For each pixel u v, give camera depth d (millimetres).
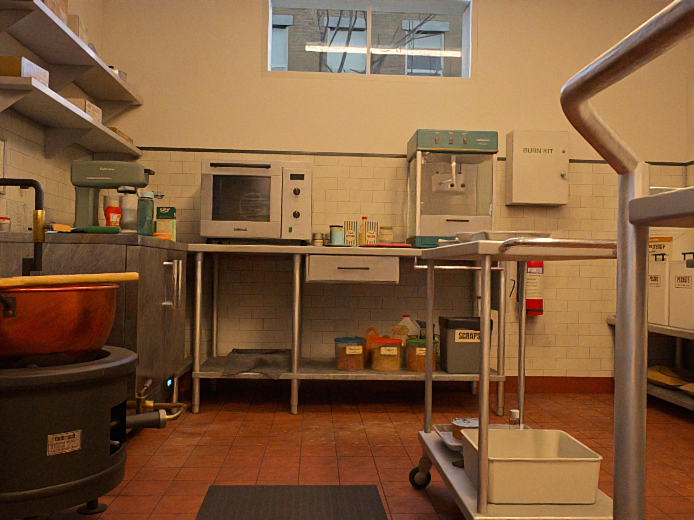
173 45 3994
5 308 1554
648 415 3506
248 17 4020
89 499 1656
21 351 1592
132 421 1929
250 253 3543
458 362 3445
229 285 4000
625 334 526
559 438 1851
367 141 4052
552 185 3959
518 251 1507
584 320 4116
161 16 3992
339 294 4035
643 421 523
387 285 4051
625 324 526
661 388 3683
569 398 3937
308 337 4023
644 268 523
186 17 4000
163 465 2464
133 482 2266
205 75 4003
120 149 3755
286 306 4017
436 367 3662
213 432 2966
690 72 4131
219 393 3875
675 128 4158
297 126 4030
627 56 395
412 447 2783
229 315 3998
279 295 4015
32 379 1521
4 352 1579
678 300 3400
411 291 4059
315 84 4038
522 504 1585
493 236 1538
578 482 1585
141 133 3979
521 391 2273
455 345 3441
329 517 1969
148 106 3983
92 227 2422
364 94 4054
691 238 3831
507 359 4088
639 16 4151
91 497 1662
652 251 3930
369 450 2723
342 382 4031
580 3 4132
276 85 4025
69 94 3468
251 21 4021
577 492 1587
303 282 4024
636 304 522
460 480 1757
